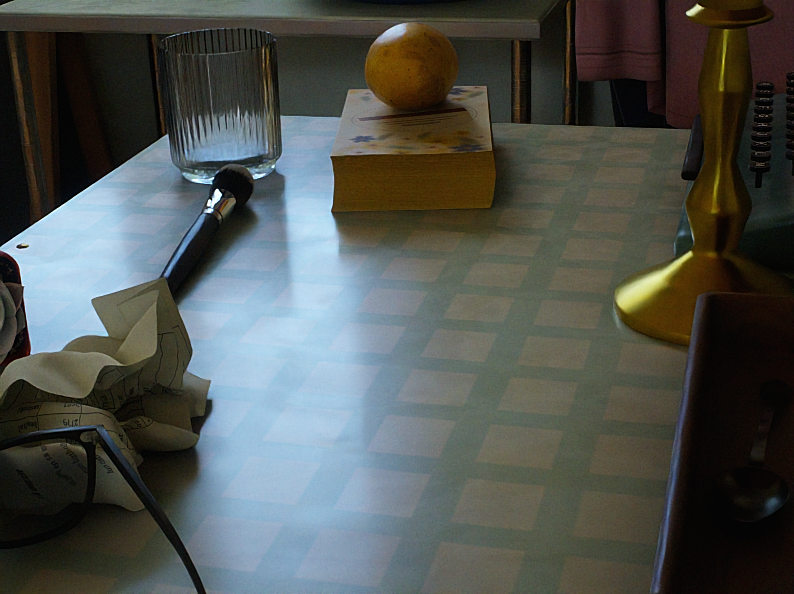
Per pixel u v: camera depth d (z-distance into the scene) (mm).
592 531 539
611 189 932
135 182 988
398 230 872
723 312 668
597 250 825
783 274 779
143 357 597
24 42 1706
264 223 894
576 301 754
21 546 544
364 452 605
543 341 707
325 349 708
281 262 827
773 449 584
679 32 1364
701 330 629
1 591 517
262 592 510
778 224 772
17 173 1921
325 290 783
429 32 965
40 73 1875
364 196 904
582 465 588
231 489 580
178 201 943
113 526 556
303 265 821
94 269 828
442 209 906
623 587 504
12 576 526
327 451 608
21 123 1738
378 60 956
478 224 877
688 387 576
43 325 751
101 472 555
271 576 519
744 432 599
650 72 1387
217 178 910
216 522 556
